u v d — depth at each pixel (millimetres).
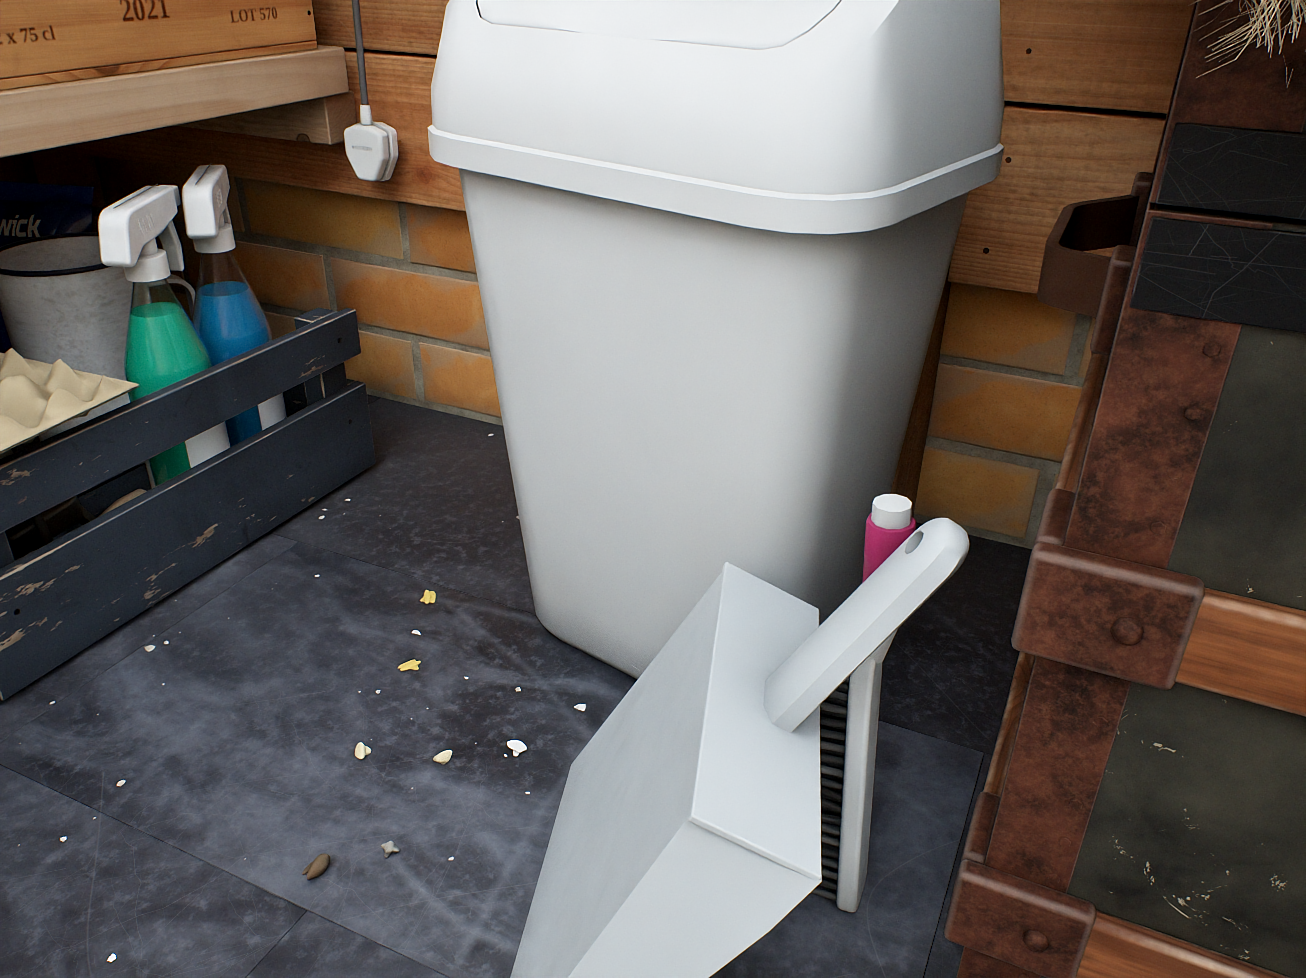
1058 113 747
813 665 468
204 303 900
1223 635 389
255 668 773
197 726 717
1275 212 330
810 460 597
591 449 675
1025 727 455
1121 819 457
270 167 1082
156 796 660
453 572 891
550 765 690
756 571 640
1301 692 386
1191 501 384
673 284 570
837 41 478
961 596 873
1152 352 365
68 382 757
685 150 517
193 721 721
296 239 1157
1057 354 853
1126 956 475
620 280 593
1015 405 888
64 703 735
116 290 904
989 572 907
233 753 695
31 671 741
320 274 1164
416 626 822
